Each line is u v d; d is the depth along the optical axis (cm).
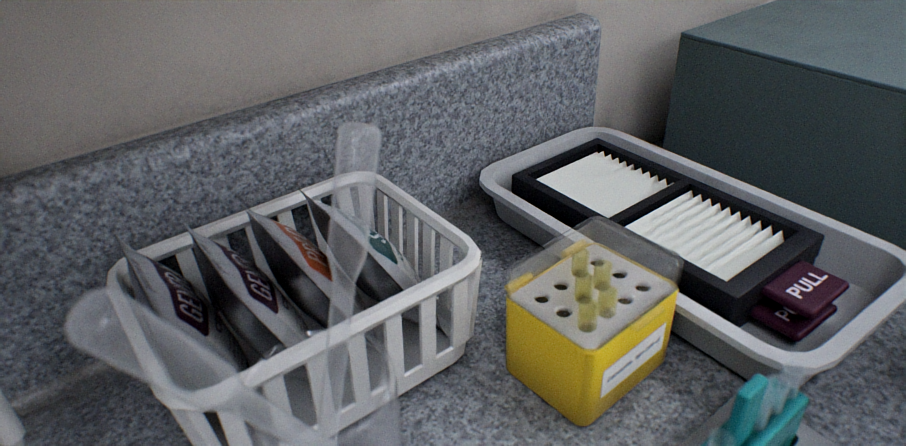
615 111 49.2
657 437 25.5
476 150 39.0
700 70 42.9
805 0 47.9
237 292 22.5
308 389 28.3
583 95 42.7
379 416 27.1
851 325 26.1
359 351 24.2
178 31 27.9
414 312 28.4
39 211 25.7
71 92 26.5
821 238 31.0
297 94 32.2
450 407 27.4
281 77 31.7
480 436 26.0
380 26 33.8
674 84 45.0
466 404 27.4
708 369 28.4
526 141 41.3
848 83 35.5
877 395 26.7
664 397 27.2
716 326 26.5
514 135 40.4
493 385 28.3
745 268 29.3
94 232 27.4
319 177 33.0
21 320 27.2
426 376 28.1
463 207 40.2
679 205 35.5
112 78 27.2
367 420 27.0
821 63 36.9
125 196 27.5
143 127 28.8
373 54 34.3
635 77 48.8
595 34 40.8
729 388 27.4
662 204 35.0
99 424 27.5
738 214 33.9
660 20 47.6
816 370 24.5
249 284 23.8
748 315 29.8
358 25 33.0
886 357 28.5
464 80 36.0
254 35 30.0
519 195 37.9
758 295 29.0
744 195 35.4
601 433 25.8
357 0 32.3
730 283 28.4
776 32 42.0
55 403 28.7
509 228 38.6
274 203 30.7
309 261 25.0
